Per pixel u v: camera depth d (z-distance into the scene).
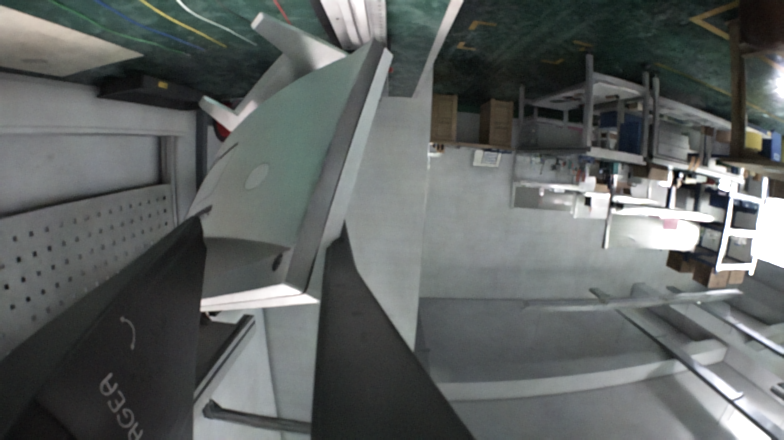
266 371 1.880
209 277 0.112
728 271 2.566
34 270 0.389
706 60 1.410
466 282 5.629
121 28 0.264
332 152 0.085
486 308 5.346
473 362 3.818
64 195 0.503
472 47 2.345
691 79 1.818
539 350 4.034
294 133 0.096
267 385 1.884
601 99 2.404
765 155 2.310
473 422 2.801
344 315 0.057
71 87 0.410
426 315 5.060
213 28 0.324
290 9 0.296
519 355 3.940
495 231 5.422
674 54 1.523
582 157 2.184
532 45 2.090
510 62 2.595
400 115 1.610
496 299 5.702
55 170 0.469
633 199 4.947
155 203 0.786
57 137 0.462
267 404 1.860
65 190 0.504
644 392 2.907
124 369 0.055
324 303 0.060
